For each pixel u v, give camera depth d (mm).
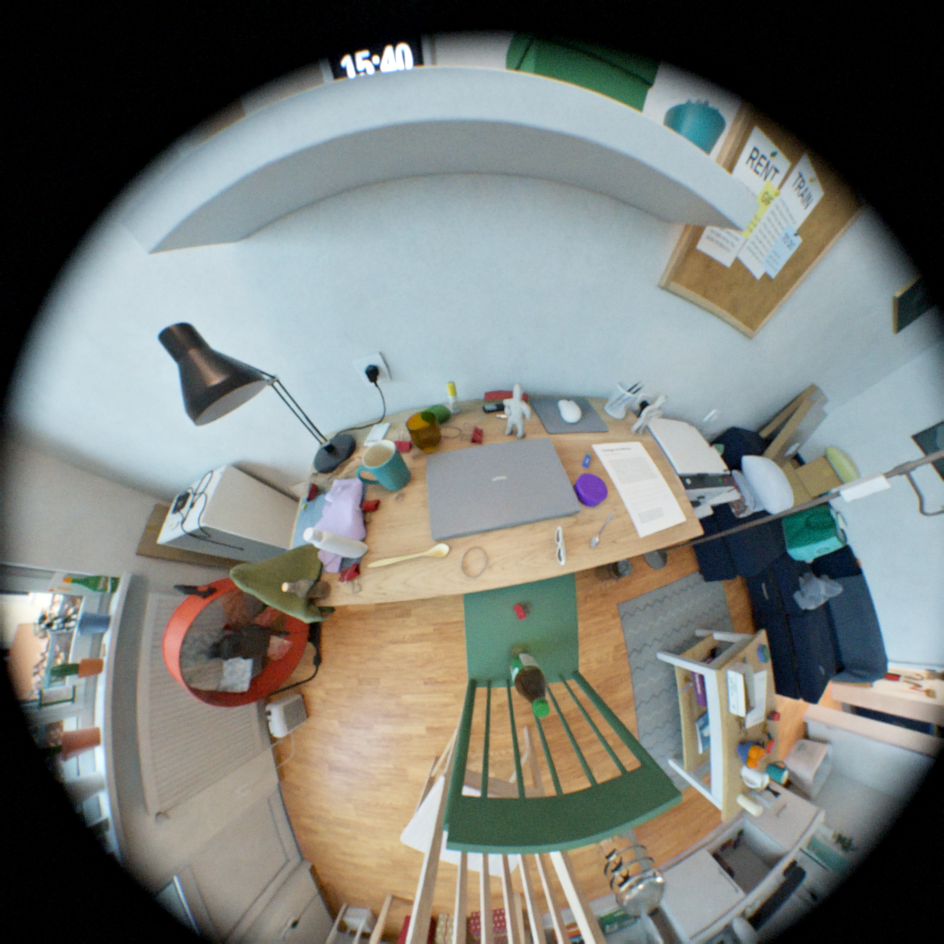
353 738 682
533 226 141
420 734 730
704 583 1001
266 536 565
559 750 692
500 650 539
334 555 326
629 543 359
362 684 817
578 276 222
